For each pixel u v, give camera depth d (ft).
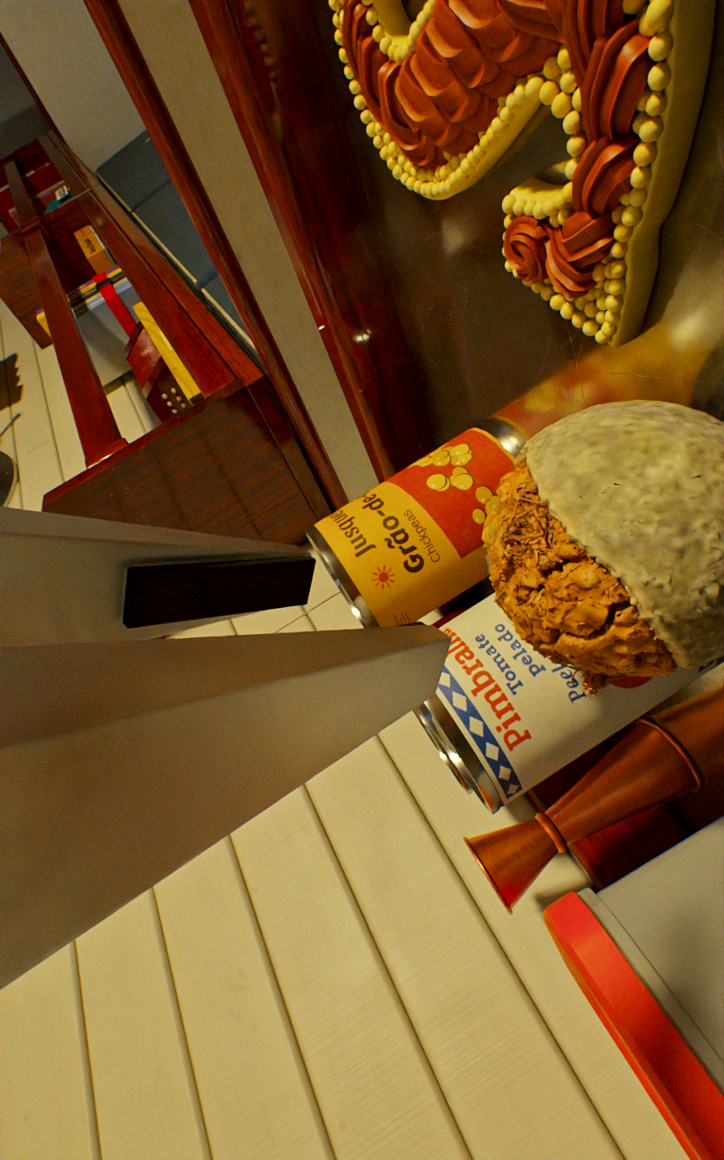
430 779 1.536
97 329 3.228
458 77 0.541
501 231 0.684
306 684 0.189
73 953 1.573
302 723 0.196
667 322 0.541
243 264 1.426
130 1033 1.407
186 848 0.173
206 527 1.956
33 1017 1.500
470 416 1.066
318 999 1.325
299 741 0.199
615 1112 1.072
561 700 0.698
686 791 1.068
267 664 0.184
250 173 1.316
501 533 0.532
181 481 1.811
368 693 0.224
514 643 0.720
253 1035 1.323
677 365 0.559
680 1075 0.558
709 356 0.520
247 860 1.564
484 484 0.948
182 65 1.156
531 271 0.591
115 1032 1.419
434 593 0.977
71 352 2.354
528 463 0.514
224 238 1.371
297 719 0.193
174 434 1.708
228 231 1.368
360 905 1.418
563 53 0.440
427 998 1.262
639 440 0.457
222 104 1.220
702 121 0.413
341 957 1.359
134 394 3.373
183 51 1.144
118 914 1.589
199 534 0.303
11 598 0.236
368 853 1.476
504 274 0.727
